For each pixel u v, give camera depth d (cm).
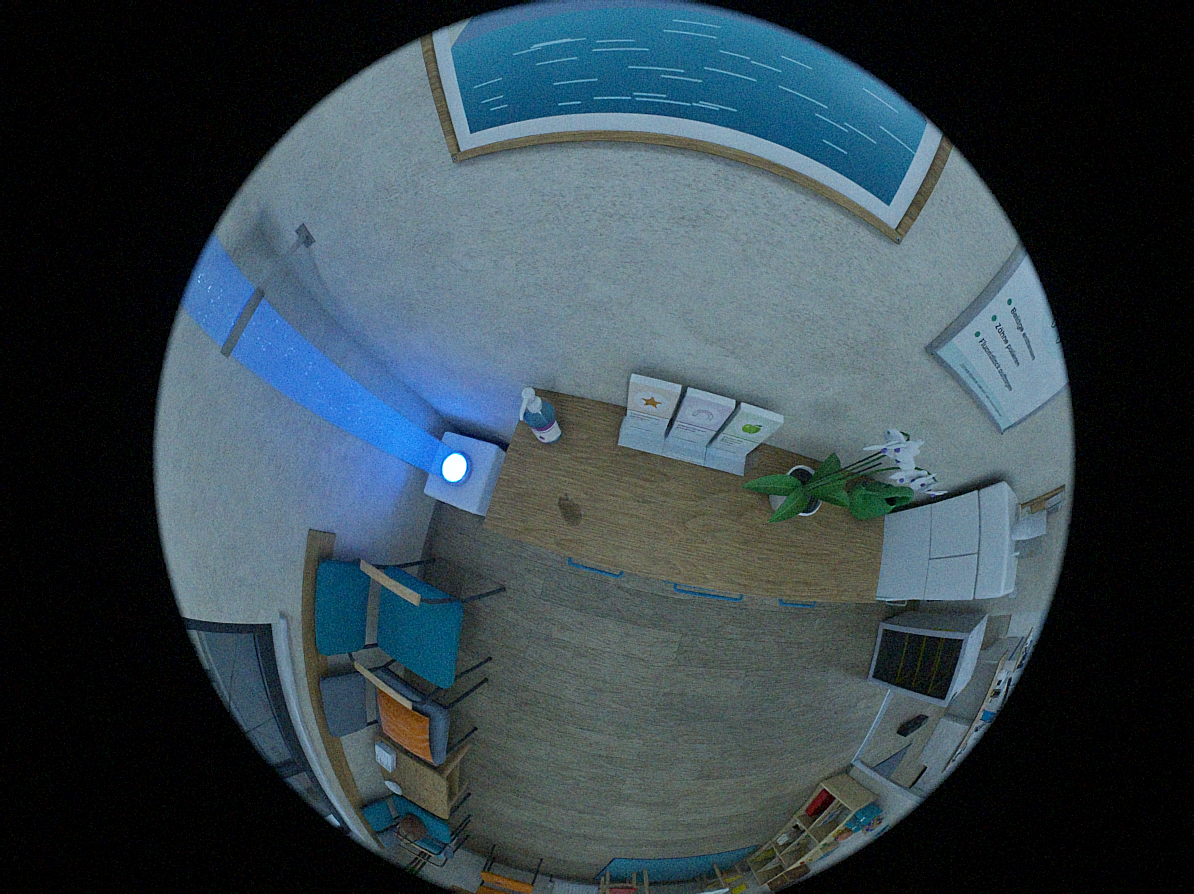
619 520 66.5
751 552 63.6
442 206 24.7
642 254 31.1
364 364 74.3
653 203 23.4
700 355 47.9
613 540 65.1
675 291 35.9
